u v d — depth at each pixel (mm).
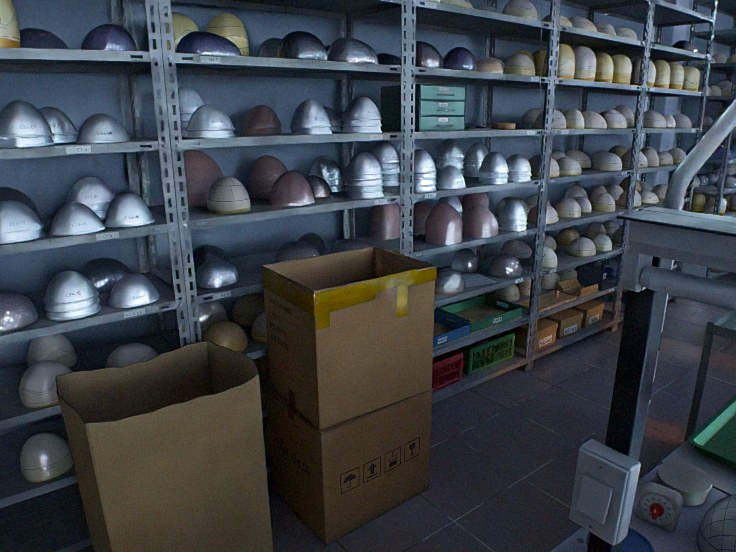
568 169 3197
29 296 1932
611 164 3478
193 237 2432
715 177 5140
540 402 2958
